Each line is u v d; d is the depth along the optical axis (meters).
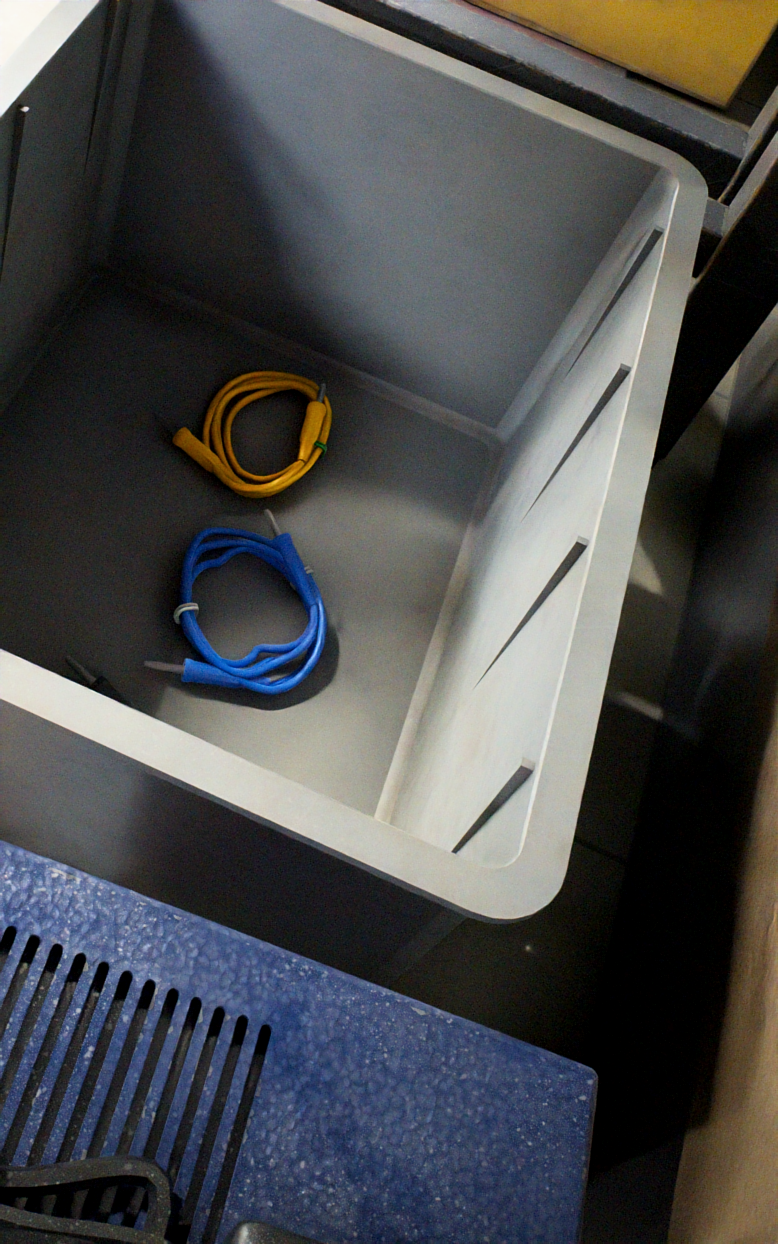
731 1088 0.457
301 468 0.748
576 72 0.777
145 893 0.510
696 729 0.656
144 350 0.788
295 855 0.450
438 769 0.587
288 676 0.672
